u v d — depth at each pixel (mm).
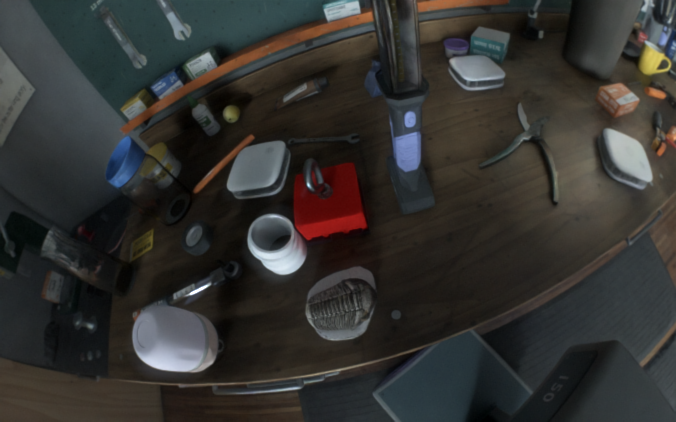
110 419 632
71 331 492
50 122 449
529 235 291
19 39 212
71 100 445
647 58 344
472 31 597
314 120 520
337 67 633
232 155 492
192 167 549
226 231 416
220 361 295
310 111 542
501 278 274
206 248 373
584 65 417
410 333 270
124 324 358
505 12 552
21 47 231
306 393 966
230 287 356
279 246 375
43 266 649
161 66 492
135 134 638
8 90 276
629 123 325
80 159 608
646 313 644
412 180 333
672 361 420
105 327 475
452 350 741
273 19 494
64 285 557
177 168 547
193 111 534
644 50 342
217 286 355
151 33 413
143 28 394
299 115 544
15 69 256
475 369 683
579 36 375
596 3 266
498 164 361
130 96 517
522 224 302
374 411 866
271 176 411
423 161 398
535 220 299
